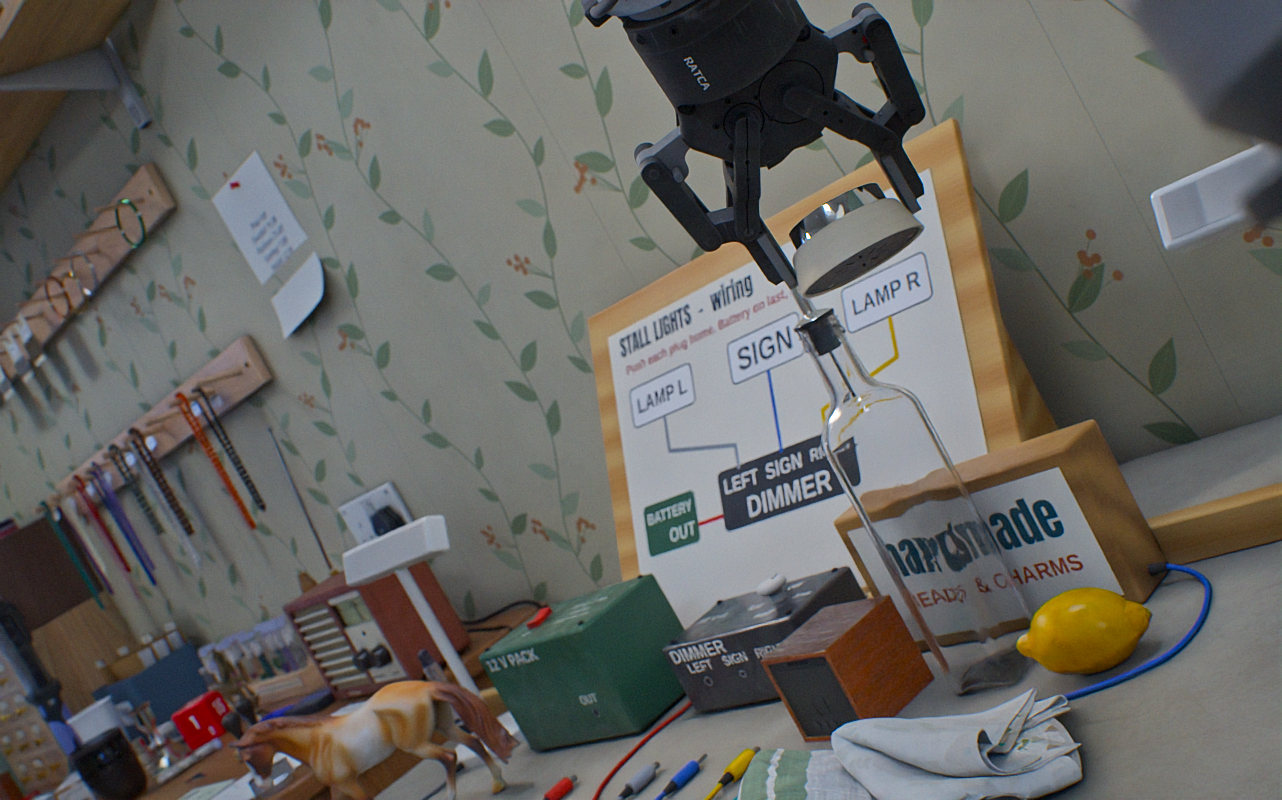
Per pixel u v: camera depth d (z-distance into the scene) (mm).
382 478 1895
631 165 1392
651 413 1364
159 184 1938
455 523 1830
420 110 1552
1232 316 1067
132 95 1891
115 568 2594
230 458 2051
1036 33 1075
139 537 2468
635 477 1378
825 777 736
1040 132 1107
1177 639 794
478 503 1780
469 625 1884
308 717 1216
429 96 1534
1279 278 1032
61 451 2537
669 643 1131
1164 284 1093
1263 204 129
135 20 1833
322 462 1975
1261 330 1057
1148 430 1153
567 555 1709
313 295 1801
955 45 1123
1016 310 1187
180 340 2092
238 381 1997
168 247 2007
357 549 1411
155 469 2158
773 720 1034
